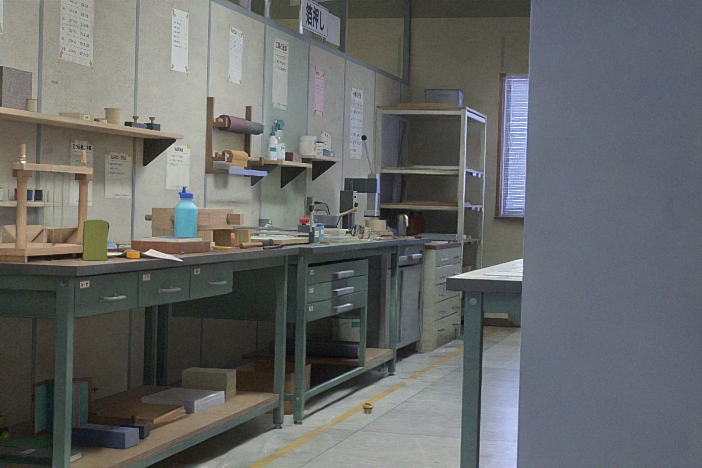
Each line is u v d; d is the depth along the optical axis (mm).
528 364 2077
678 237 2016
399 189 11315
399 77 11583
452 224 11485
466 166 11446
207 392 5588
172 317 6525
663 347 2024
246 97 7468
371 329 8146
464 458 3100
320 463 5199
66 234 4800
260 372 6382
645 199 2027
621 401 2042
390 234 8162
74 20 5405
